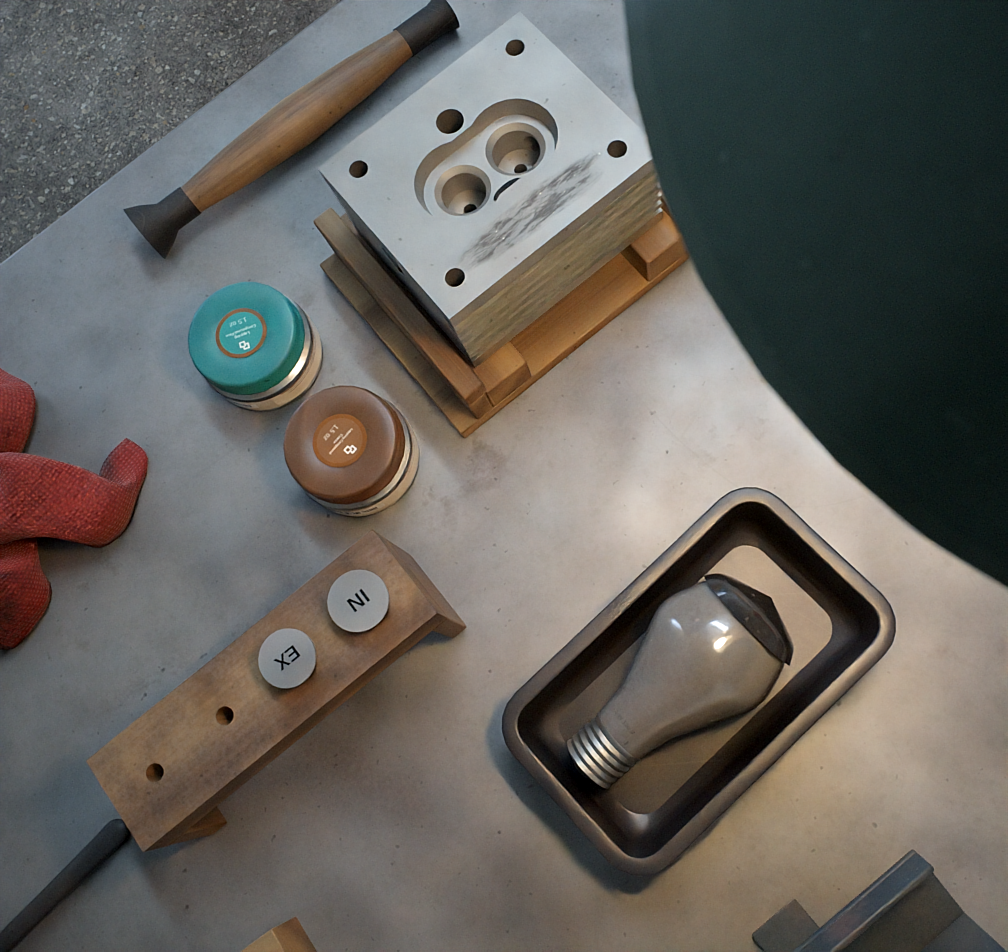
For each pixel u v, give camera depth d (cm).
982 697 43.9
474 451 49.7
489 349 46.7
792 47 9.8
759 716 44.5
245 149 52.7
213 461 51.3
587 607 47.1
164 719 41.7
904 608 45.3
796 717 42.0
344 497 46.2
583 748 42.8
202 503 50.9
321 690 41.1
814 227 10.2
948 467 10.7
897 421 10.7
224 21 168.0
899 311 9.9
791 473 47.4
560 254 44.0
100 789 48.0
